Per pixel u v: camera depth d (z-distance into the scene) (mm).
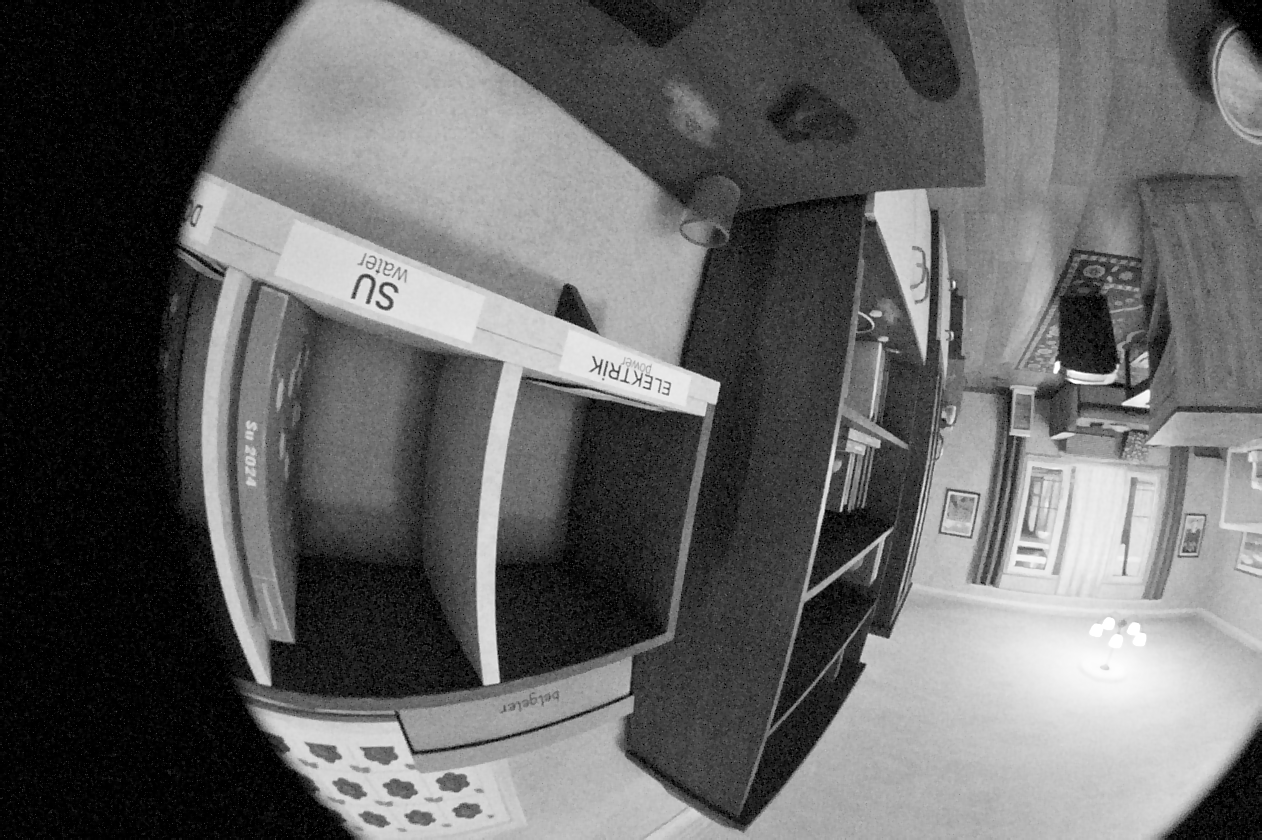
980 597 3705
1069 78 555
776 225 653
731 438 601
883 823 758
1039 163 952
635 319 597
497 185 353
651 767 519
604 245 521
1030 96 700
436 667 166
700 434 406
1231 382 468
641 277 596
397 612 196
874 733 1465
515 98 330
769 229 659
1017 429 3698
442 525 251
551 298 458
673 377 359
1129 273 1251
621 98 375
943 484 4326
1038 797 626
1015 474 3837
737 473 581
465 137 292
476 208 337
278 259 63
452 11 159
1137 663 1473
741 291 658
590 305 517
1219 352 514
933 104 312
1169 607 2141
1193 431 732
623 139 461
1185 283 628
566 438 497
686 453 410
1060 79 578
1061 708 1330
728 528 568
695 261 707
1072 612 2977
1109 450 3018
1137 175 721
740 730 466
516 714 210
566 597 384
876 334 1088
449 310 174
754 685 479
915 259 983
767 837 706
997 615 3238
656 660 580
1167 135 474
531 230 412
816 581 570
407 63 173
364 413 246
